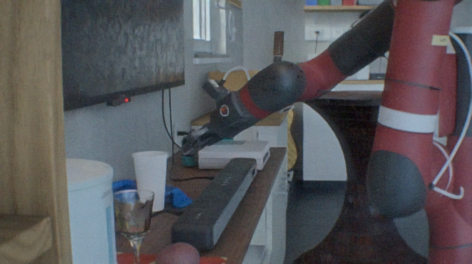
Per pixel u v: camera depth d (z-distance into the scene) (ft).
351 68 4.190
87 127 4.951
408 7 3.295
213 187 4.887
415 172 3.410
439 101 3.419
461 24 13.795
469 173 3.811
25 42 1.265
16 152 1.302
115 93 4.926
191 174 6.454
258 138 8.753
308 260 8.126
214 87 4.367
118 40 4.970
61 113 1.332
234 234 4.248
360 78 12.929
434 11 3.225
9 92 1.286
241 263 3.814
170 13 6.662
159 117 7.175
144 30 5.699
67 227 1.363
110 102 4.857
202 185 5.895
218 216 4.075
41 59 1.265
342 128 7.658
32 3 1.252
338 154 13.148
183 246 3.371
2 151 1.307
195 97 9.183
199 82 9.468
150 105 6.794
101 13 4.563
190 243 3.808
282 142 11.237
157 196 4.821
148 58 5.848
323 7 13.273
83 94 4.245
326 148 13.169
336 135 7.905
